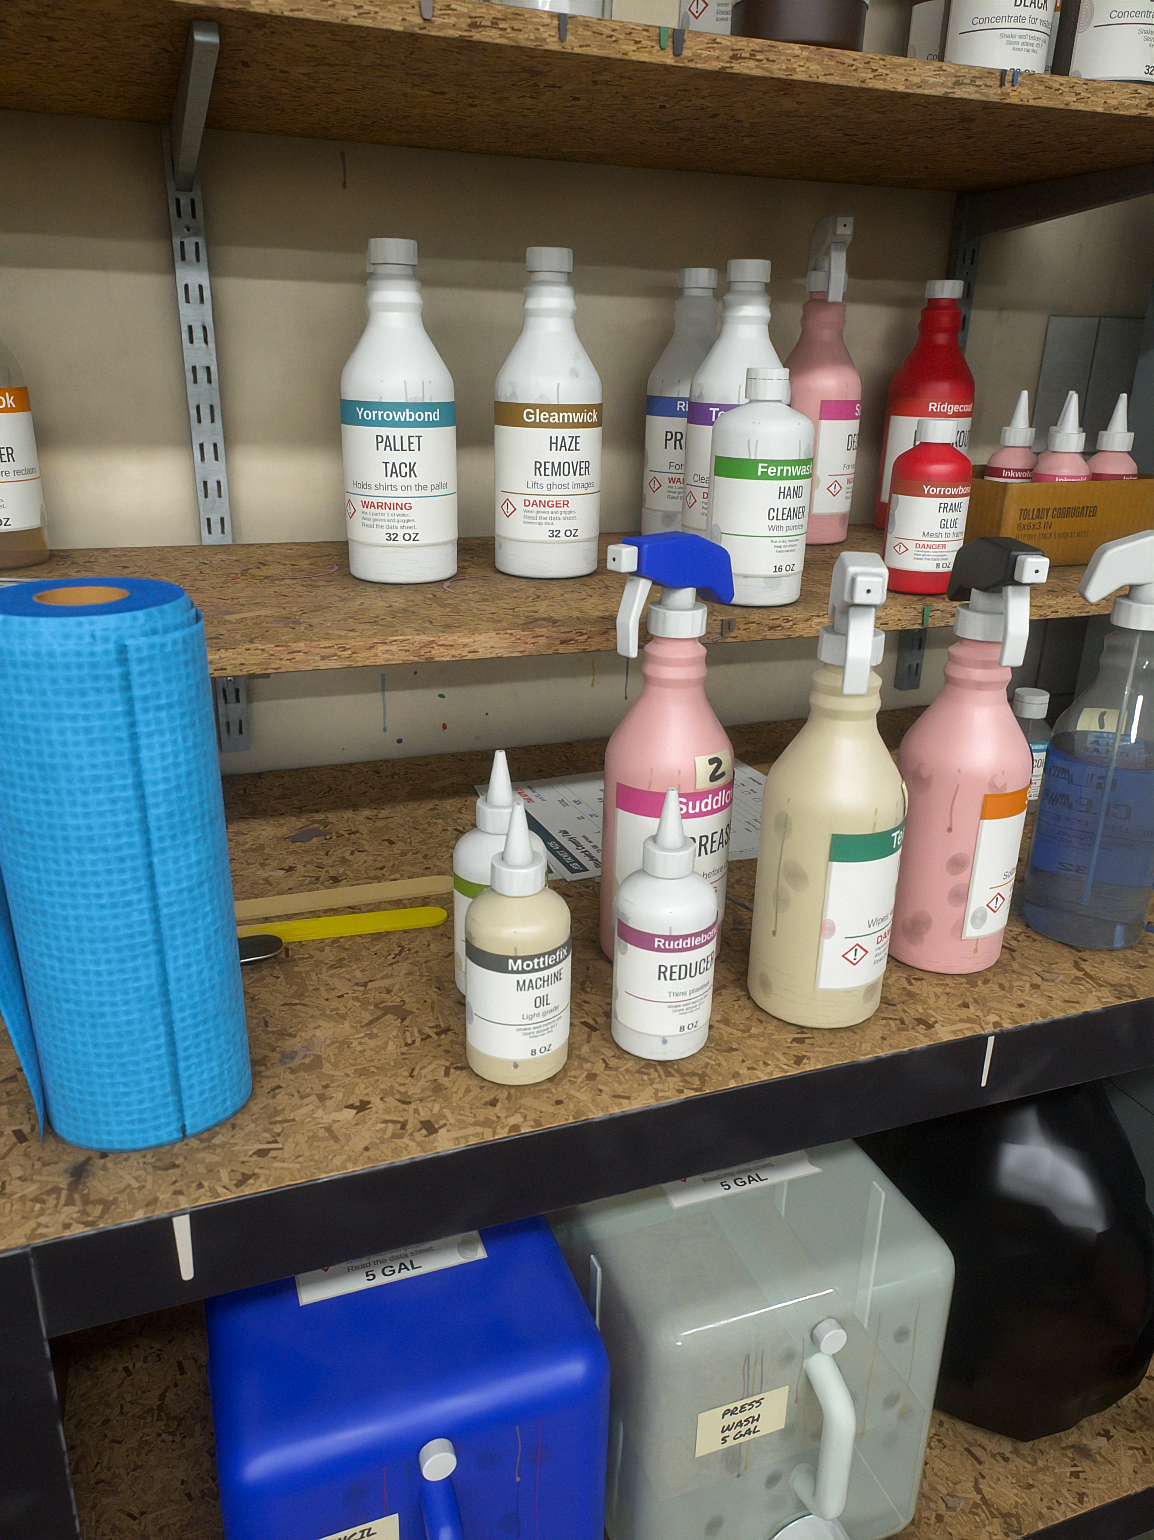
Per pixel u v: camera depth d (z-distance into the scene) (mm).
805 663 1321
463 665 1174
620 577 939
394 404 834
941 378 1140
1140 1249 957
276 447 1039
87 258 940
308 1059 670
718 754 723
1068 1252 935
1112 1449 1008
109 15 607
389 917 830
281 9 596
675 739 715
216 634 721
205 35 612
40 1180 570
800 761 674
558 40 646
